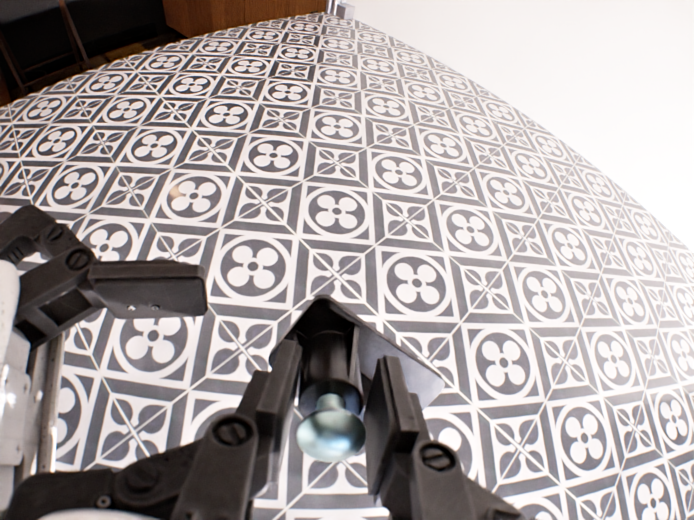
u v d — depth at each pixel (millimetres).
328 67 590
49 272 85
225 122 444
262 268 324
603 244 450
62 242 97
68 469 187
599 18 431
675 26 353
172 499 51
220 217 349
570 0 446
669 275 447
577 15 454
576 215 474
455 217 413
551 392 300
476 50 633
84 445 200
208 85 495
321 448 85
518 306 353
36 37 1442
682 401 314
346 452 87
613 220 493
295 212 371
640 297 402
